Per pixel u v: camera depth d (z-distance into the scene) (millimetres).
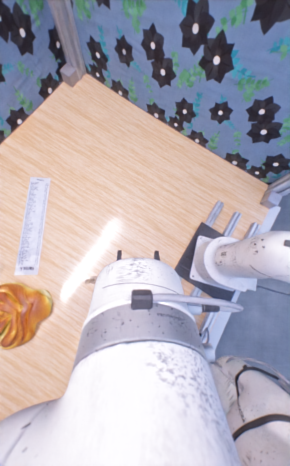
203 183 622
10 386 461
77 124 629
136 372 78
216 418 77
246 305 1350
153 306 103
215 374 346
